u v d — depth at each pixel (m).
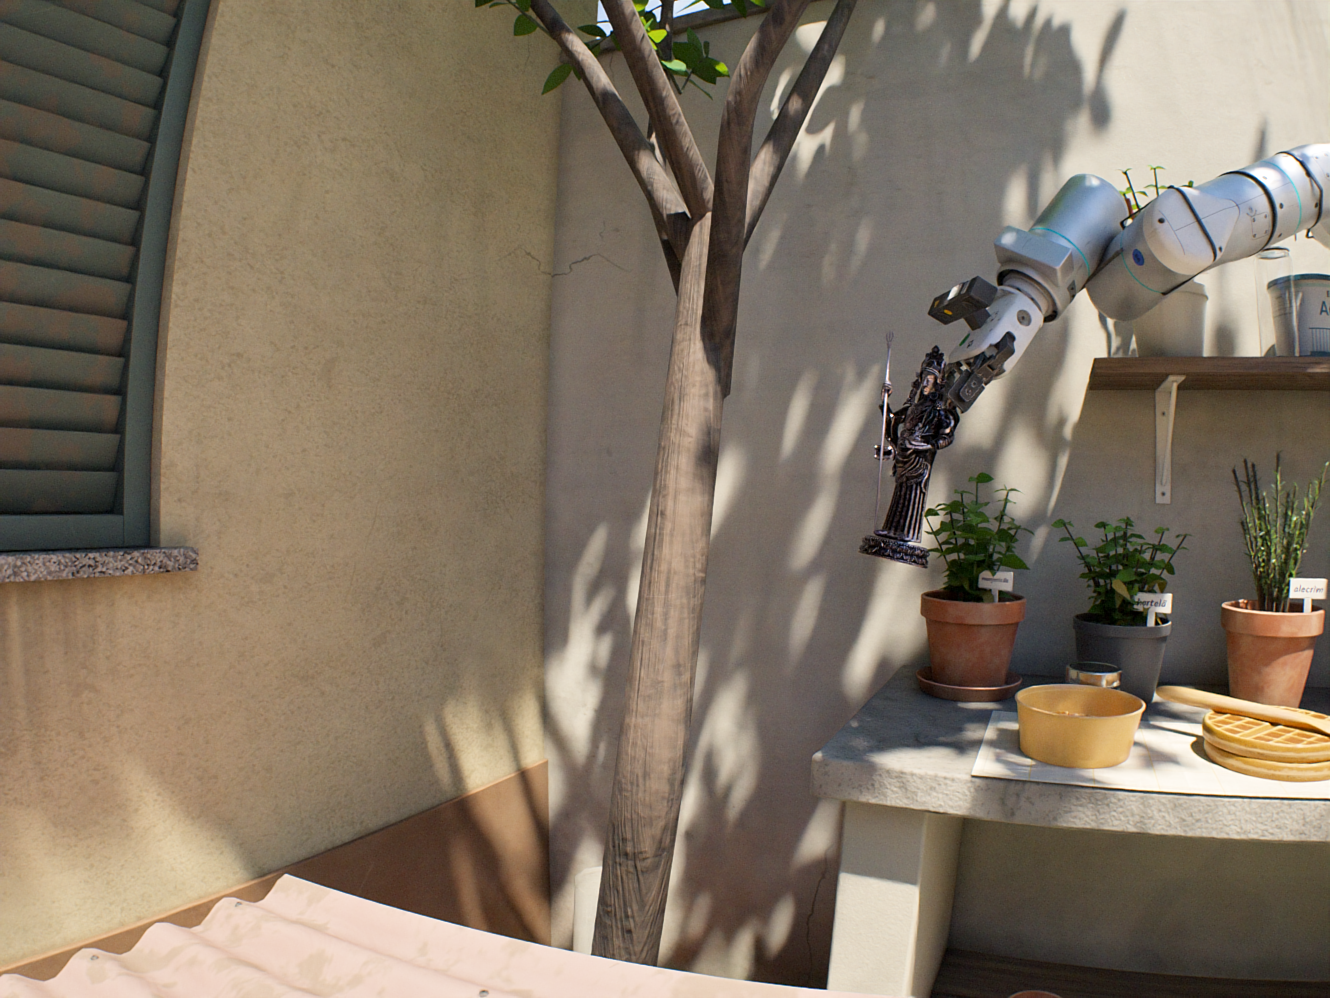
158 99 0.892
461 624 1.416
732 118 0.844
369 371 1.214
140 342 0.890
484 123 1.430
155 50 0.871
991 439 1.219
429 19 1.274
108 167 0.835
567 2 1.651
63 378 0.820
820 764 0.820
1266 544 0.873
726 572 1.444
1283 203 0.733
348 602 1.181
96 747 0.801
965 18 1.225
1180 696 0.805
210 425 0.962
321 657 1.131
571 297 1.622
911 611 1.278
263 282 1.026
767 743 1.397
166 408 0.902
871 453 1.317
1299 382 0.907
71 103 0.782
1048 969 1.084
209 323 0.953
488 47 1.424
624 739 0.918
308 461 1.112
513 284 1.533
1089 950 1.096
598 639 1.575
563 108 1.647
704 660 1.462
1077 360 1.151
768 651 1.401
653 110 0.936
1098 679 0.849
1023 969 1.095
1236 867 0.989
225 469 0.985
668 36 1.279
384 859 1.209
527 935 1.552
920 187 1.275
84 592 0.801
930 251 1.268
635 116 1.556
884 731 0.904
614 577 1.559
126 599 0.851
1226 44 1.004
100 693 0.812
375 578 1.232
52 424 0.813
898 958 0.804
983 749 0.815
